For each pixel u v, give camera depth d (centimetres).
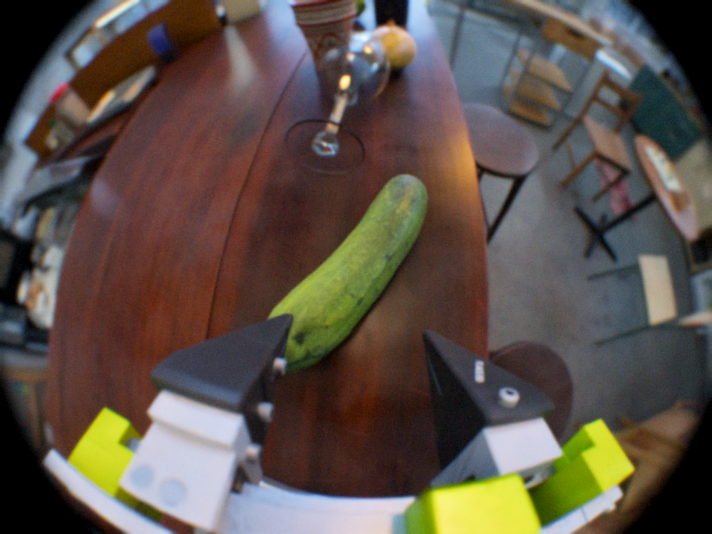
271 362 7.0
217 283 19.3
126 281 20.1
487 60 194.3
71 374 16.7
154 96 33.6
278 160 22.8
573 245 124.7
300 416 15.7
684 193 48.6
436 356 9.0
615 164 95.8
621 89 72.2
